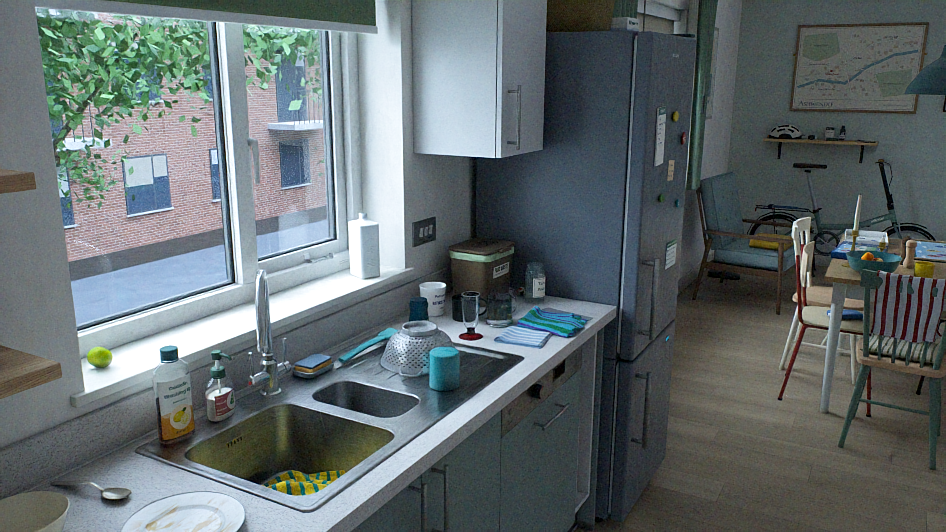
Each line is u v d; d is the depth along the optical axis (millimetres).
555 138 2722
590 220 2724
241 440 1813
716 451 3586
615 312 2722
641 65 2519
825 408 3988
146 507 1418
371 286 2433
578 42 2606
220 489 1513
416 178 2618
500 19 2323
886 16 6433
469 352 2276
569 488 2647
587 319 2571
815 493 3229
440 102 2485
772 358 4769
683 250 6170
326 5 2226
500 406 1965
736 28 6880
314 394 1972
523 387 2081
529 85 2538
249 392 1974
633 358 2767
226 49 2044
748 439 3706
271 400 1920
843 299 3821
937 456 3548
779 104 6983
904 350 3518
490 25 2342
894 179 6663
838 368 4611
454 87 2449
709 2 5165
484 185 2904
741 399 4163
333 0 2250
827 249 6692
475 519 2013
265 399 1926
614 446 2876
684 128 2989
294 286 2399
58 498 1370
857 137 6732
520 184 2829
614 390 2835
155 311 1959
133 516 1389
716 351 4886
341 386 2054
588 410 2827
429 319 2568
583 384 2814
